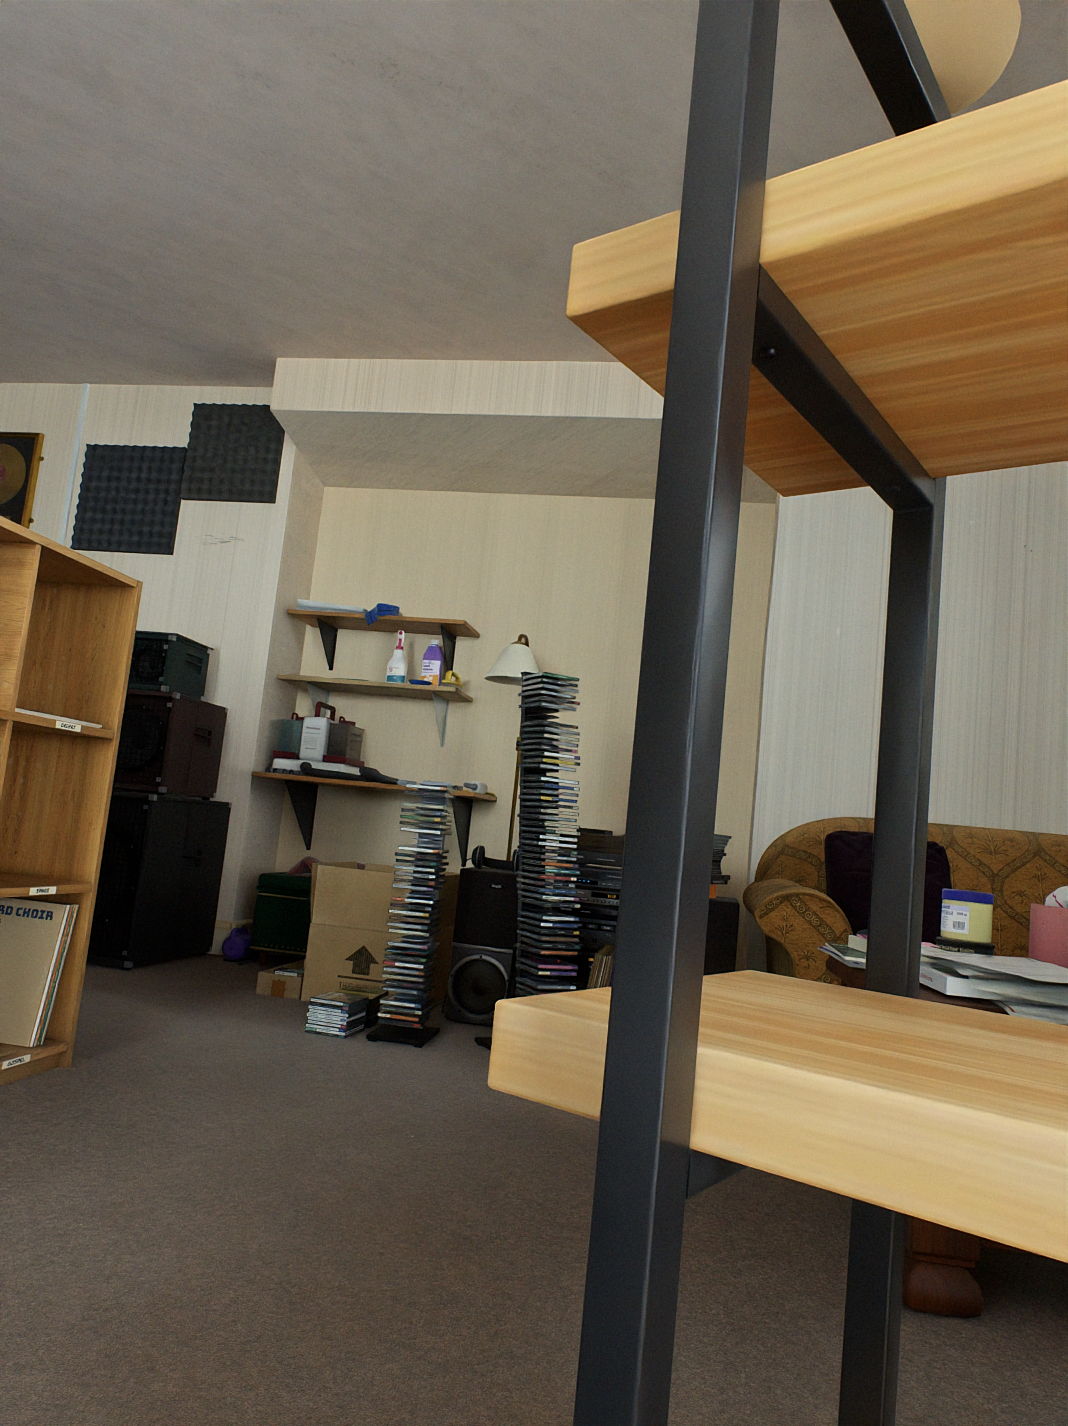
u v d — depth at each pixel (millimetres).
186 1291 1296
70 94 2723
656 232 513
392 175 2931
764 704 3941
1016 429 622
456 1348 1221
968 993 1506
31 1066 2175
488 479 4504
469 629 4375
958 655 3841
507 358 3996
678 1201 417
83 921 2301
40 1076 2182
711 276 451
